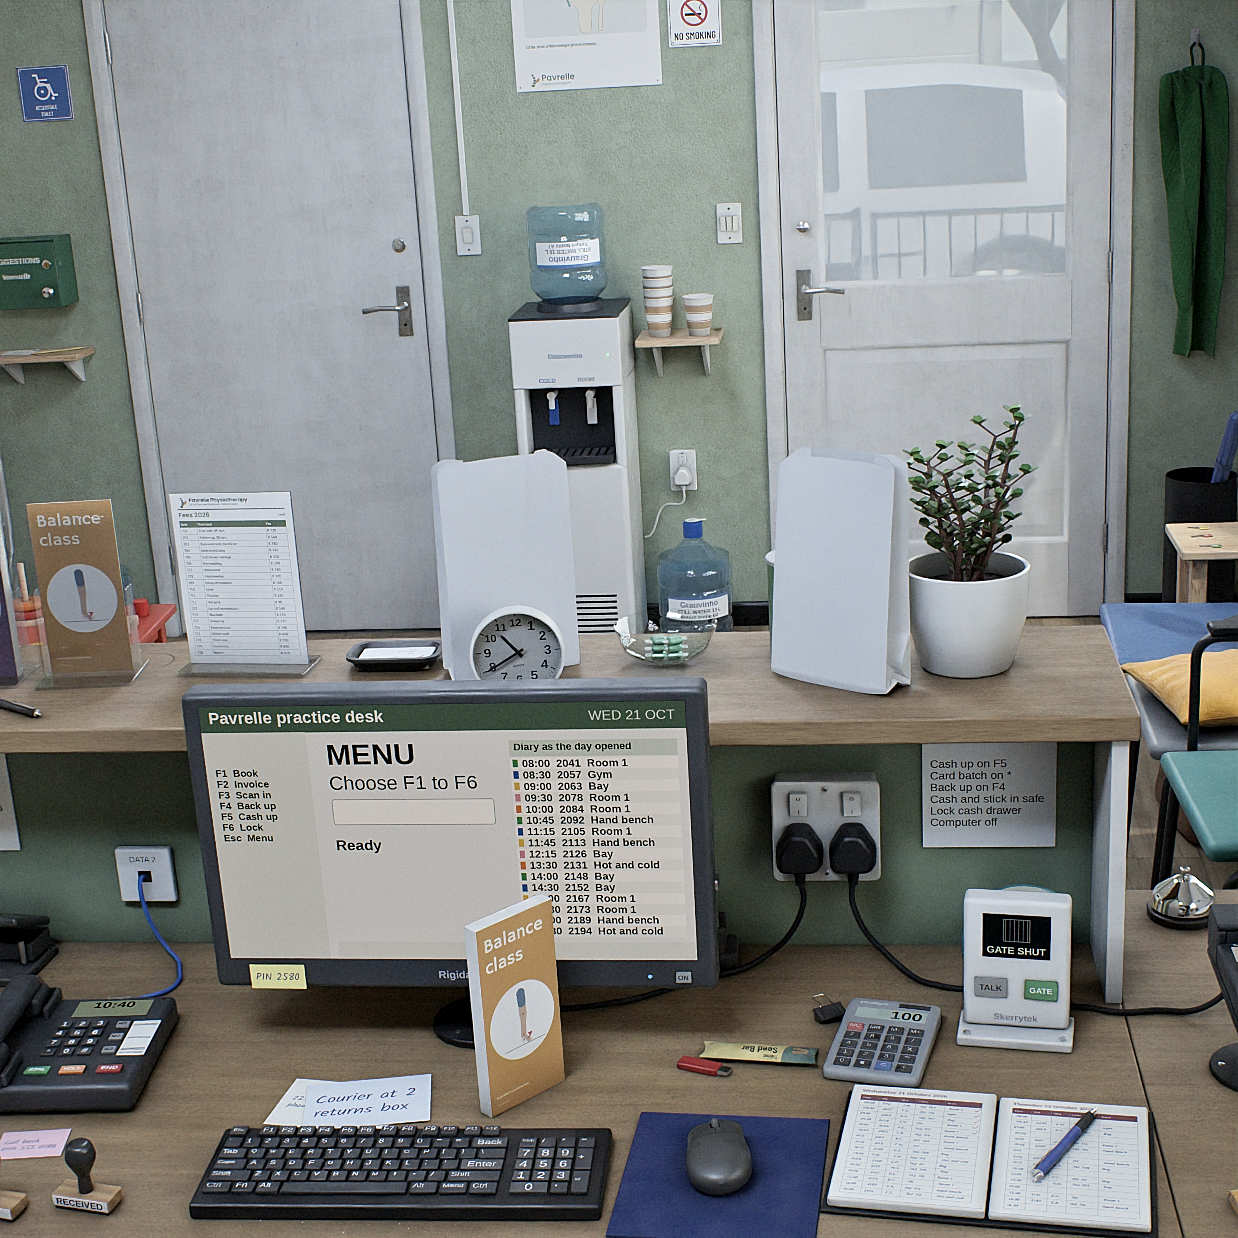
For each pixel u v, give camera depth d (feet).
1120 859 6.687
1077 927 7.298
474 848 6.490
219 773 6.516
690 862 6.412
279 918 6.660
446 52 18.060
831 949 7.393
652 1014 6.989
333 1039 6.944
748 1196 5.852
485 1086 6.353
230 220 18.796
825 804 7.129
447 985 6.669
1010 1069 6.480
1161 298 17.982
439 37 18.025
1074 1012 6.820
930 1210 5.689
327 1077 6.690
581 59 17.917
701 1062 6.595
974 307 18.218
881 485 6.660
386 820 6.496
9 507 19.778
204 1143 6.324
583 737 6.320
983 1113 6.142
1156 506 18.587
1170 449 18.403
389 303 18.866
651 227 18.339
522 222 18.467
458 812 6.456
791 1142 6.121
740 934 7.472
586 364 17.625
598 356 17.589
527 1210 5.796
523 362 17.688
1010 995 6.628
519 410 17.844
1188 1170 5.854
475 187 18.417
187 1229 5.863
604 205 18.327
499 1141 6.117
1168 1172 5.854
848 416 18.691
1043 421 18.483
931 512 6.825
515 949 6.306
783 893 7.397
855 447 18.776
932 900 7.334
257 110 18.437
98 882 7.737
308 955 6.692
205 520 7.365
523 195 18.387
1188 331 17.802
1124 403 18.275
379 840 6.522
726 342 18.592
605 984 6.593
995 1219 5.647
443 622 7.273
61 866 7.735
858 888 7.354
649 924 6.500
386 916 6.608
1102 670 6.935
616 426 17.786
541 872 6.488
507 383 18.969
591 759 6.340
